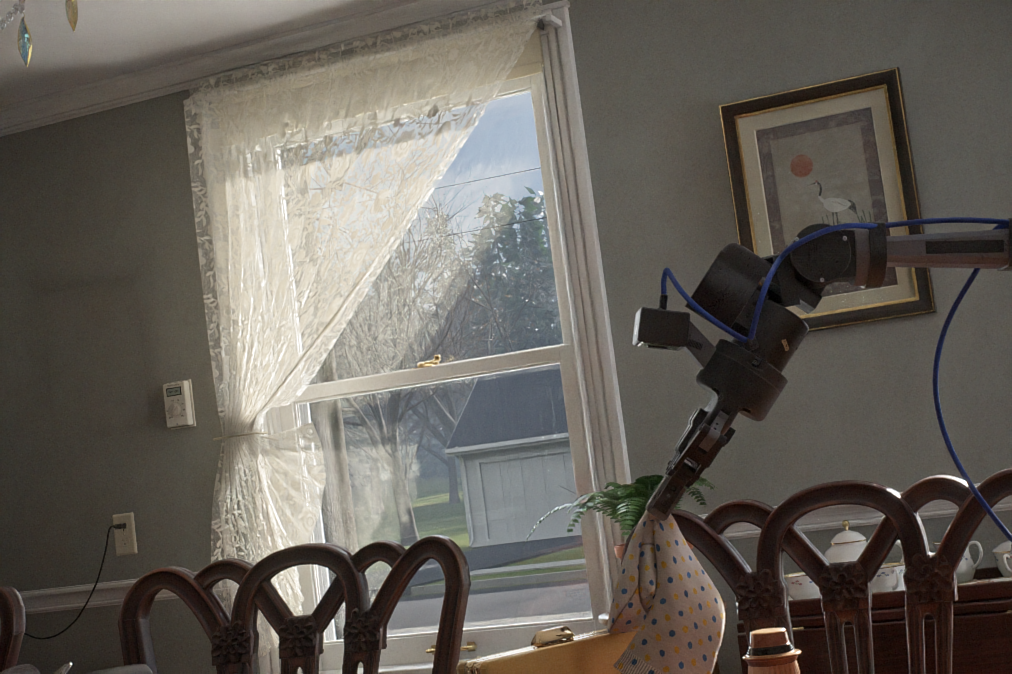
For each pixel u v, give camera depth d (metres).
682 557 1.452
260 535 4.132
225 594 4.057
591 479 3.799
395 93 3.900
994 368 3.443
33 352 4.468
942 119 3.506
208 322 4.242
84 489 4.382
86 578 4.369
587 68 3.841
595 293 3.787
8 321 4.507
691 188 3.727
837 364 3.577
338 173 3.957
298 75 4.020
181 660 4.237
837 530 3.564
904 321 3.523
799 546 1.904
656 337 1.437
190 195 4.280
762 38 3.673
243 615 2.185
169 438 4.278
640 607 1.434
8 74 4.167
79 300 4.412
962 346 3.471
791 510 1.918
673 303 3.734
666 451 3.728
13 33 3.839
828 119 3.588
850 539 3.284
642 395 3.756
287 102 4.034
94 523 4.365
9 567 4.474
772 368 1.432
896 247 1.450
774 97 3.620
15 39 3.886
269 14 3.943
